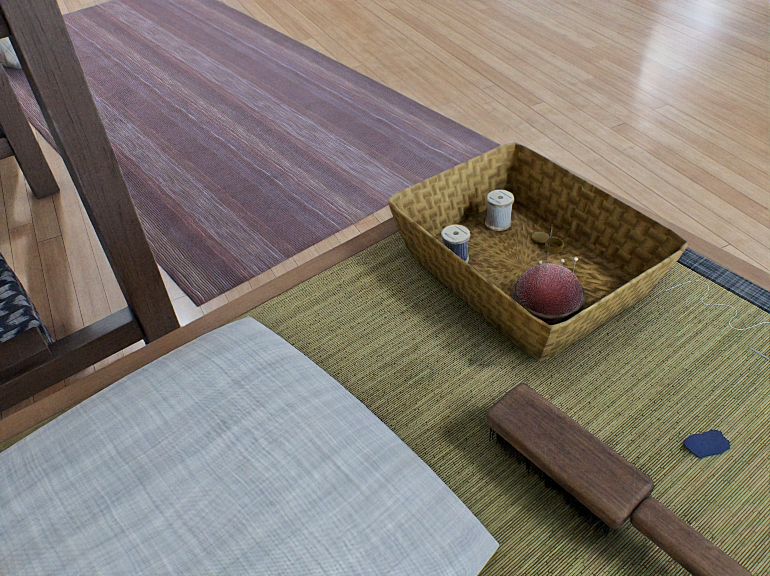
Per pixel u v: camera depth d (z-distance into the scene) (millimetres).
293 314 710
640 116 1852
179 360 613
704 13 2350
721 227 1481
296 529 479
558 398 612
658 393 611
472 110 1923
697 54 2116
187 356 617
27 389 1043
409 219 706
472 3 2527
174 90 2107
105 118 1993
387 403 618
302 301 724
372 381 638
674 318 678
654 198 1572
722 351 644
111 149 912
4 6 746
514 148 810
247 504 494
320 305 718
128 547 479
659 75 2024
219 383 586
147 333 1122
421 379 637
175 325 1152
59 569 465
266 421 551
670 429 582
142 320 1101
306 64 2199
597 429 586
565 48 2197
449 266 685
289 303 723
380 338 678
